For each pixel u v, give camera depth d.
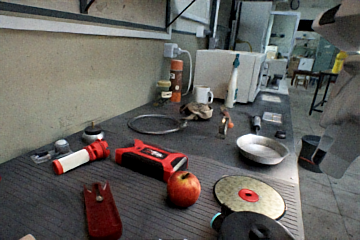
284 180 0.555
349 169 2.422
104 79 0.815
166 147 0.676
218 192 0.481
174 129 0.795
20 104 0.560
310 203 1.839
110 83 0.850
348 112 0.156
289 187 0.528
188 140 0.734
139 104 1.068
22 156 0.569
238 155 0.661
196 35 1.564
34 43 0.561
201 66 1.247
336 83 0.297
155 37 1.042
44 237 0.354
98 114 0.824
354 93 0.163
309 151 2.283
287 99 1.425
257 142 0.712
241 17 2.552
